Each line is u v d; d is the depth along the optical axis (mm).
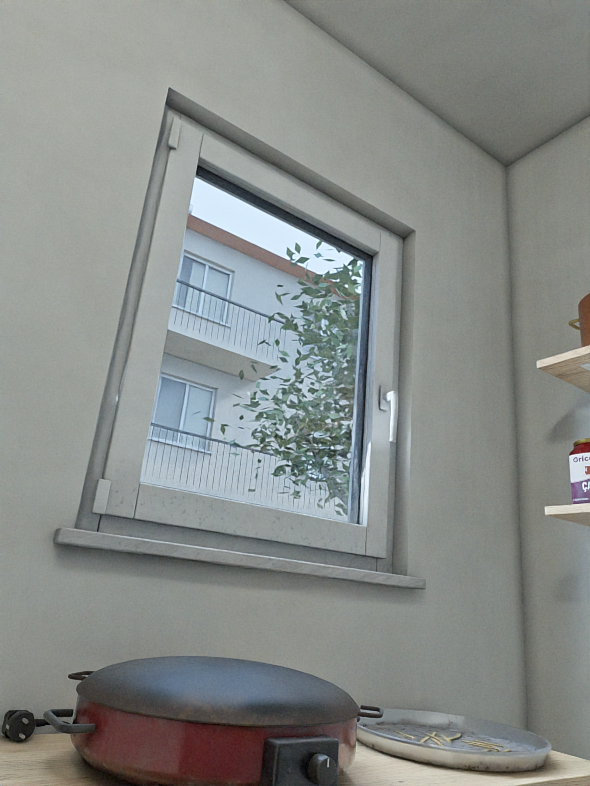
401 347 1660
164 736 651
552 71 1768
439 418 1617
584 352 1420
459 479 1607
